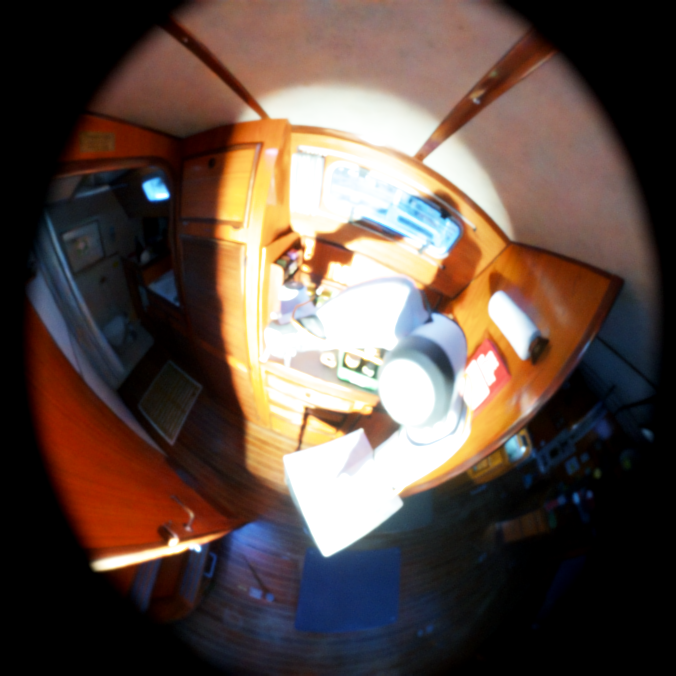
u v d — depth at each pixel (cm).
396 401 18.1
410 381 16.8
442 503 110.8
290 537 72.0
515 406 33.4
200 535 16.7
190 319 77.7
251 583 31.3
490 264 58.9
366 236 76.3
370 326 27.3
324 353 99.4
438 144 25.8
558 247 18.4
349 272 102.1
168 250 100.6
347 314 30.2
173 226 47.5
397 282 24.8
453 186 41.5
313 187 55.9
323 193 61.5
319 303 119.7
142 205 52.7
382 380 20.5
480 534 71.2
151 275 85.8
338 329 32.2
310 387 89.8
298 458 61.5
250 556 48.0
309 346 35.3
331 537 38.8
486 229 48.0
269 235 61.1
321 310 33.5
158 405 88.1
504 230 42.5
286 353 45.2
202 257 58.2
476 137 15.7
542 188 11.4
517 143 9.0
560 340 20.0
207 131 27.6
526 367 32.8
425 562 61.5
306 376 82.9
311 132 38.3
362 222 70.3
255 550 53.4
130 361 81.0
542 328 28.0
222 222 49.2
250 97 18.0
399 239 72.1
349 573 56.4
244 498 82.1
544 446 105.8
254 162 38.0
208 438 102.0
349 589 44.8
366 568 60.8
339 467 63.7
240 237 54.6
